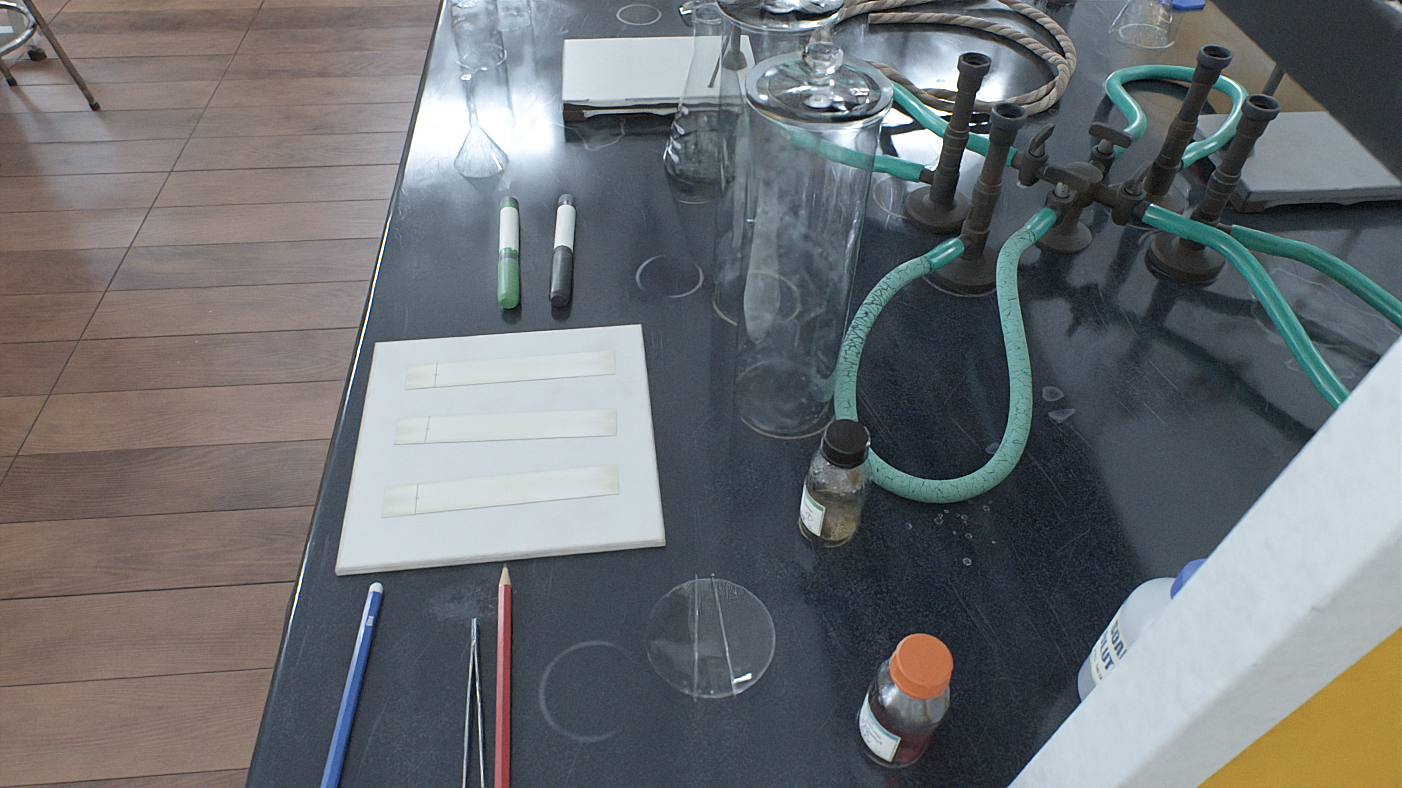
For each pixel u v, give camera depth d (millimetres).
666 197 833
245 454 1657
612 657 526
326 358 1825
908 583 562
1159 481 619
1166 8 1115
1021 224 813
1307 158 849
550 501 591
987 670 524
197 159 2294
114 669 1374
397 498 590
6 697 1341
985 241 739
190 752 1291
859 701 510
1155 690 349
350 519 579
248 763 1282
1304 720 357
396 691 510
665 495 605
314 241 2078
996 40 1051
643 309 729
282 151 2324
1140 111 842
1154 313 735
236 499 1589
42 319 1890
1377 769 408
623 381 665
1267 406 668
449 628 537
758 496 605
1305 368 656
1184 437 646
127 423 1702
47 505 1574
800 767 485
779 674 520
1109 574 569
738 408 658
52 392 1752
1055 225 745
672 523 590
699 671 521
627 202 826
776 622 543
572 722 500
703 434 641
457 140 891
